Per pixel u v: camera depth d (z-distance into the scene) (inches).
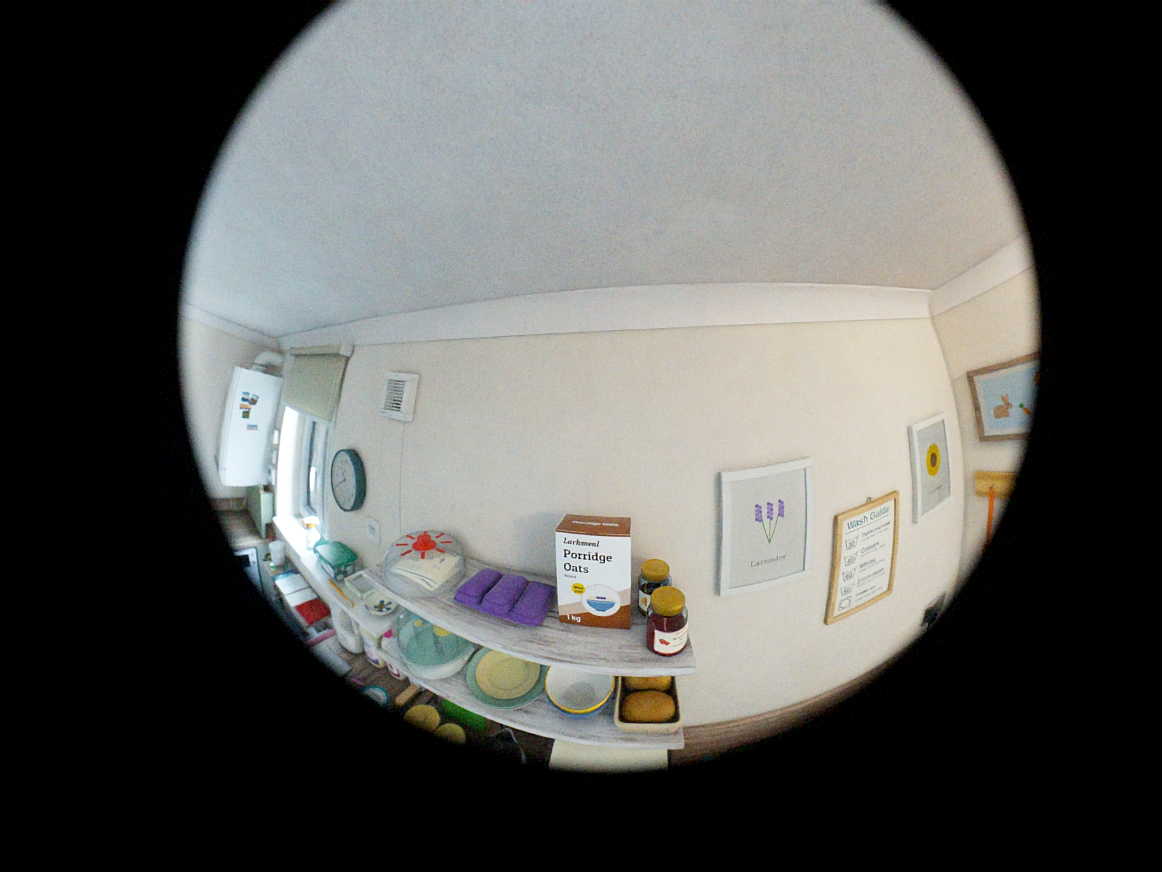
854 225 10.97
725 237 14.33
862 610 8.17
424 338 25.80
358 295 19.09
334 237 10.69
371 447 21.49
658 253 16.43
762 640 9.97
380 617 9.44
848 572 10.62
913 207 7.73
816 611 9.95
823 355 19.37
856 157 6.72
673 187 10.88
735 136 7.70
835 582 10.44
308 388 26.17
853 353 18.79
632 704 5.85
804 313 20.81
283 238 8.65
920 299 17.56
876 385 17.05
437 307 23.43
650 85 6.10
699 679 9.07
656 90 6.28
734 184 10.23
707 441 18.48
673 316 22.49
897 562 9.12
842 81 3.96
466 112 6.42
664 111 7.08
